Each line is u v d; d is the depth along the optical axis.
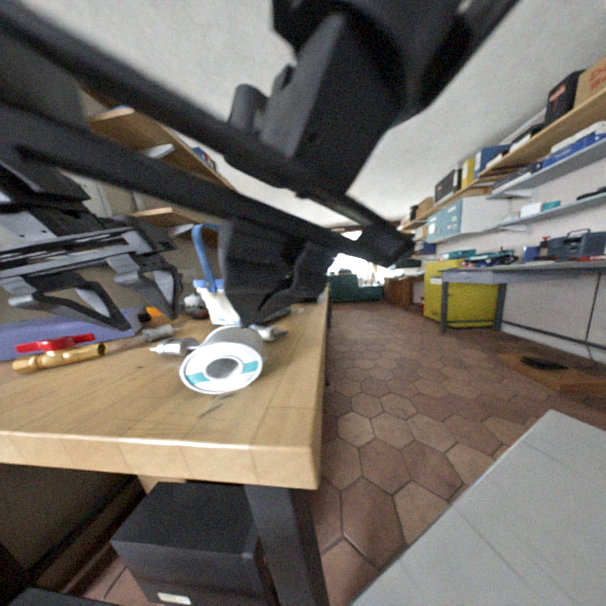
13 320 0.370
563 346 1.213
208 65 0.816
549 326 1.290
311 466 0.083
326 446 0.663
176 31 0.700
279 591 0.163
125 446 0.095
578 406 0.755
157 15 0.655
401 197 2.462
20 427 0.109
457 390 0.908
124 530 0.323
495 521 0.117
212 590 0.320
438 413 0.774
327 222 3.355
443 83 0.050
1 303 0.359
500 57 0.873
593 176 1.008
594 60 0.918
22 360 0.181
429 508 0.470
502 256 1.212
